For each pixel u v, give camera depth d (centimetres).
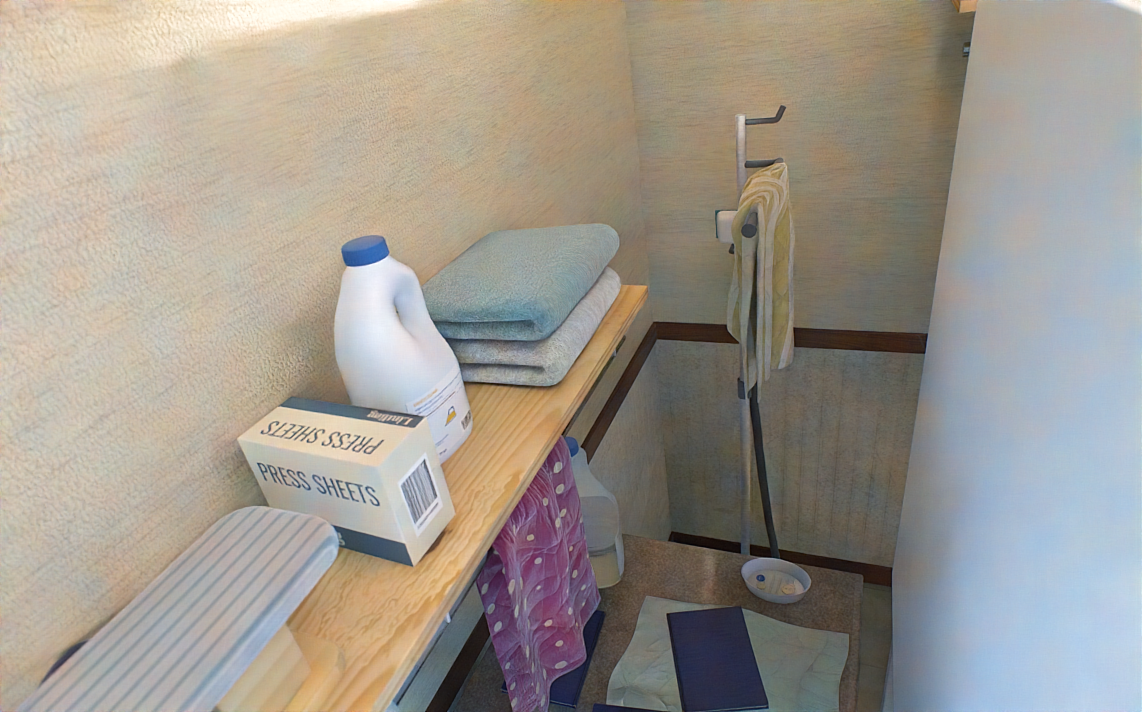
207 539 52.1
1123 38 32.0
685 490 237.9
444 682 110.2
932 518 79.9
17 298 50.2
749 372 141.3
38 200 51.0
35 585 52.8
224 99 65.0
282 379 74.5
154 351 60.4
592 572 101.6
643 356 196.1
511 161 118.1
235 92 66.0
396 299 71.1
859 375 190.2
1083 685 30.3
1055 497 36.1
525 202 124.1
